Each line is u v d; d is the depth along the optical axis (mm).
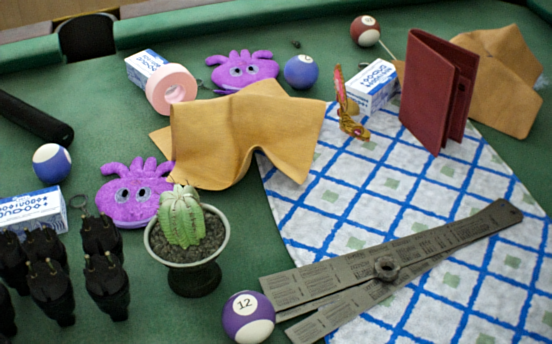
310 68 795
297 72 795
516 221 590
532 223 592
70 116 828
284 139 726
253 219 644
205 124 667
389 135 729
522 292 526
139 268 603
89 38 1021
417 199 638
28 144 786
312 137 729
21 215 628
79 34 1008
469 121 744
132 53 952
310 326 523
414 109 702
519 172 661
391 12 998
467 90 648
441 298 534
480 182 649
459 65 644
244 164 654
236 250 612
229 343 525
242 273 588
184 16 948
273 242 616
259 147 684
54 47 914
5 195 708
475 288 537
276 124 712
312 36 947
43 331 548
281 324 536
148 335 538
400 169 679
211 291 570
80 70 927
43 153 687
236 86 823
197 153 692
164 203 508
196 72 888
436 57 624
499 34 774
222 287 576
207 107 671
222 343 526
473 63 626
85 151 762
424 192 646
